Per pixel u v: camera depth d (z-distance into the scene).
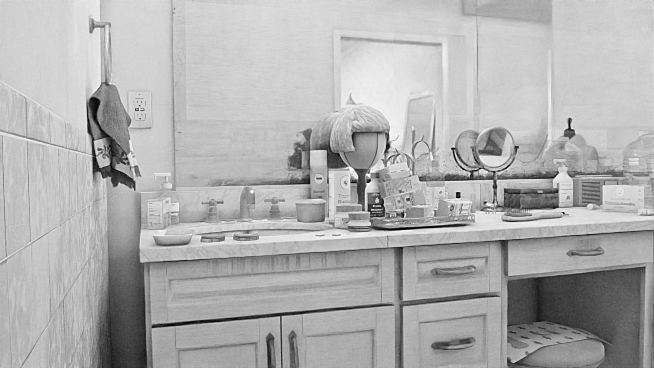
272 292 1.341
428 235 1.430
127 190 1.758
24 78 0.618
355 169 1.838
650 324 1.730
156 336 1.253
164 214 1.598
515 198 2.084
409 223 1.532
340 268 1.392
